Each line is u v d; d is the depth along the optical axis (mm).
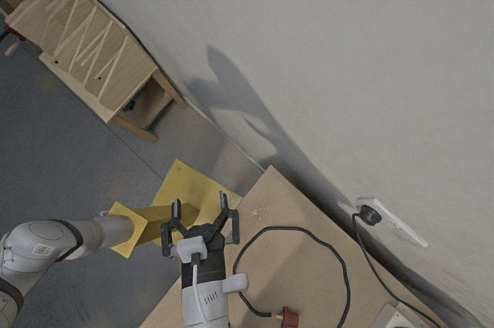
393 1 120
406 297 568
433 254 384
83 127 1487
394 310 527
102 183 1451
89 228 566
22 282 420
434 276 489
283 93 312
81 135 1482
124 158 1468
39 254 434
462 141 159
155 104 1366
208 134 1487
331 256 578
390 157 243
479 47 109
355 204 495
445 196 226
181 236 1407
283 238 581
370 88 183
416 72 143
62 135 1481
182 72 775
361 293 569
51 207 1434
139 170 1461
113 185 1450
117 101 1001
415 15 118
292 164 649
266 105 405
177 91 1416
